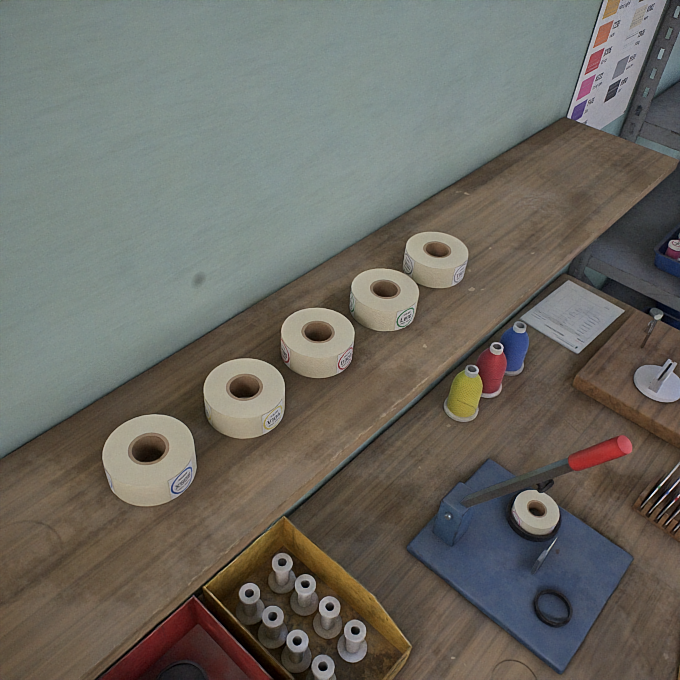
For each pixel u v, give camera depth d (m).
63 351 0.552
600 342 1.439
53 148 0.454
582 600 0.992
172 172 0.543
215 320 0.685
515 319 1.478
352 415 0.611
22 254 0.477
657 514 1.097
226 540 0.512
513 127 0.994
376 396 0.630
